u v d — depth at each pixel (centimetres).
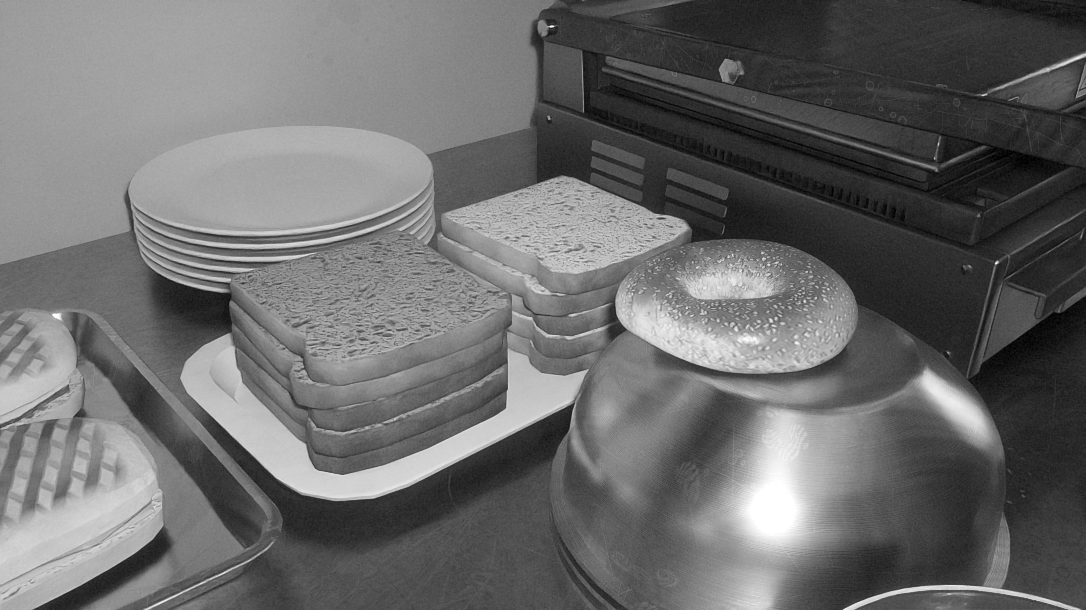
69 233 71.6
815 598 35.7
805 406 37.1
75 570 39.8
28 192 68.7
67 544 39.1
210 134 75.8
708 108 62.4
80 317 57.7
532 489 47.5
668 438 37.9
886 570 35.5
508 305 49.4
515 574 42.5
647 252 54.9
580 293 52.9
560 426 52.1
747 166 60.4
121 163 72.2
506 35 91.2
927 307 53.9
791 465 36.0
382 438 46.8
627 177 67.8
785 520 35.3
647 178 66.6
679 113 65.4
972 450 38.1
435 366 47.1
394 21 82.8
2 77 64.9
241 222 62.8
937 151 51.8
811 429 36.6
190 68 72.9
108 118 70.4
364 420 46.2
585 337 54.4
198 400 50.1
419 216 65.8
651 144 65.4
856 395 37.7
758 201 60.2
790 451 36.3
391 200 64.9
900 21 66.5
